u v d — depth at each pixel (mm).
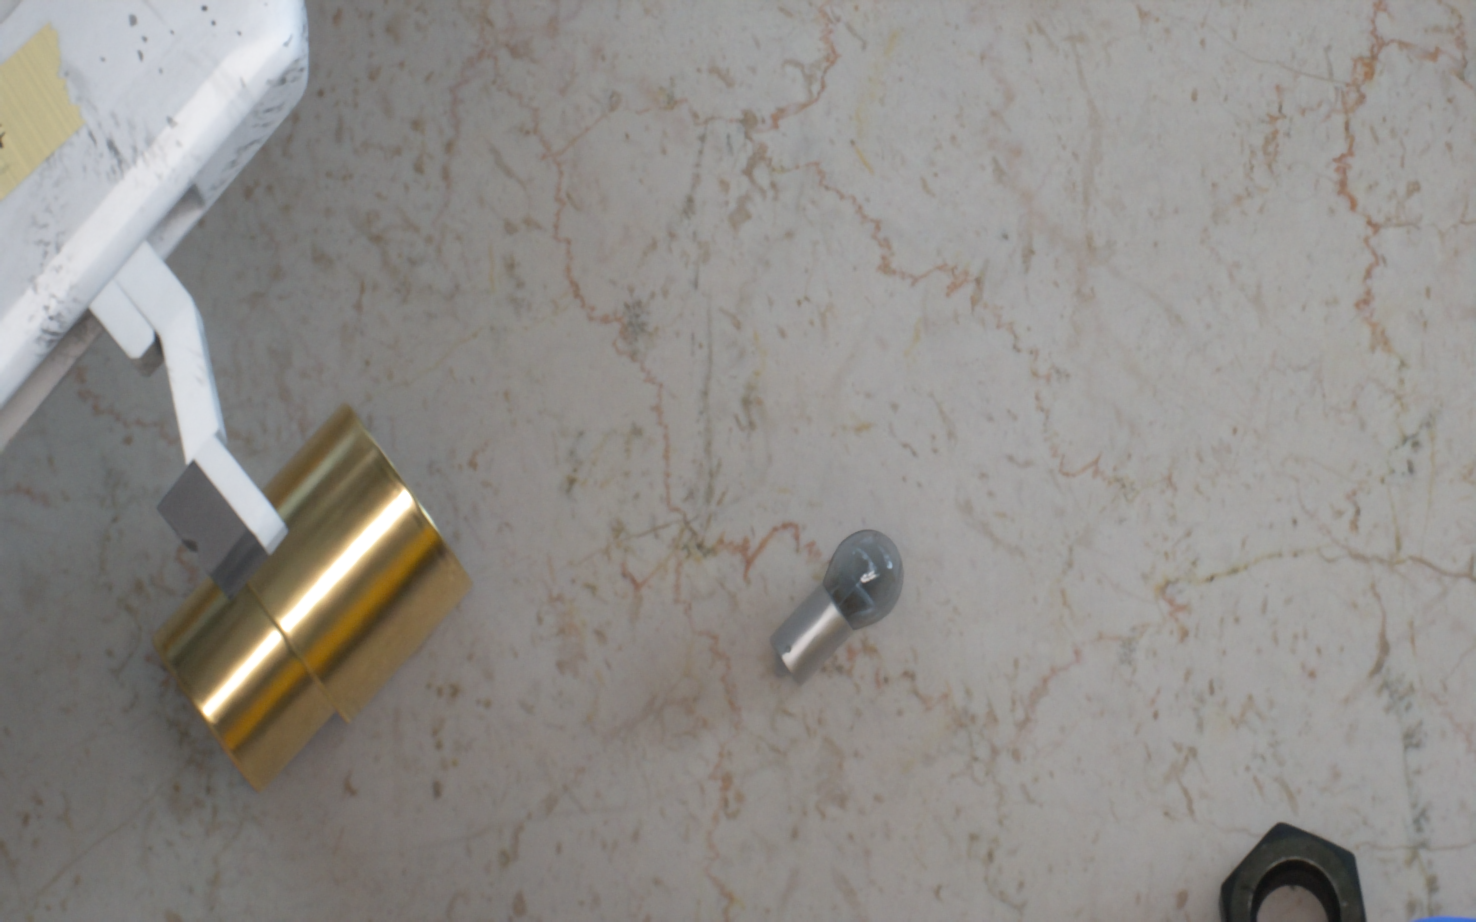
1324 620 1080
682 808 1066
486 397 1102
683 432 1098
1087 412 1098
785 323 1107
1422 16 1133
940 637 1079
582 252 1114
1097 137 1123
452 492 1094
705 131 1125
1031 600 1082
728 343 1106
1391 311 1106
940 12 1135
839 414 1099
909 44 1133
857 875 1060
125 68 625
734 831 1064
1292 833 1037
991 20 1134
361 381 1104
